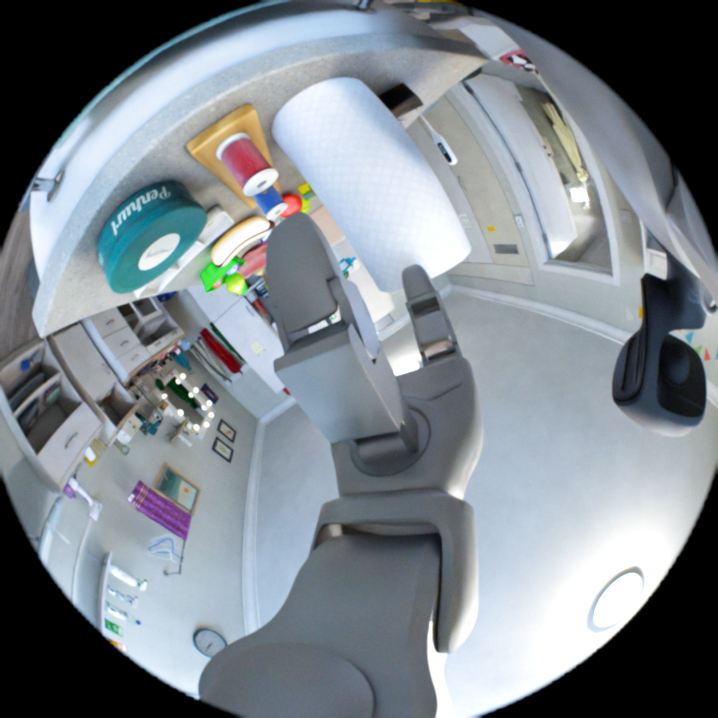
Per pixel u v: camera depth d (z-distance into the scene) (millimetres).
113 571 320
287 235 67
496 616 496
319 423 73
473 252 2465
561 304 1653
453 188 1934
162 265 186
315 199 552
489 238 2049
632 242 582
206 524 1431
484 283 2683
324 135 134
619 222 603
